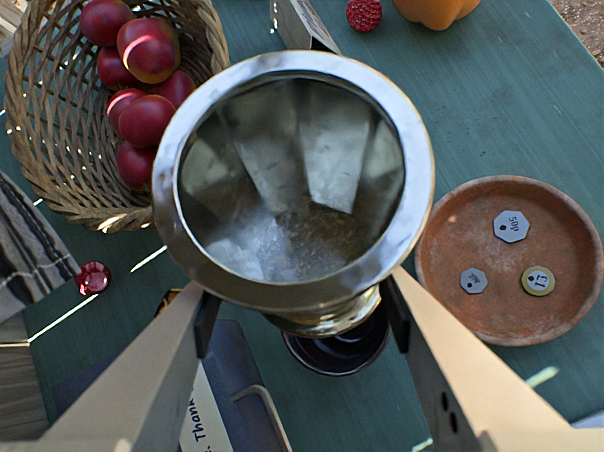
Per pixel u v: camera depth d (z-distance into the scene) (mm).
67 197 391
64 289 464
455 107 395
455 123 392
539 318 341
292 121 159
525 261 352
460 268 363
